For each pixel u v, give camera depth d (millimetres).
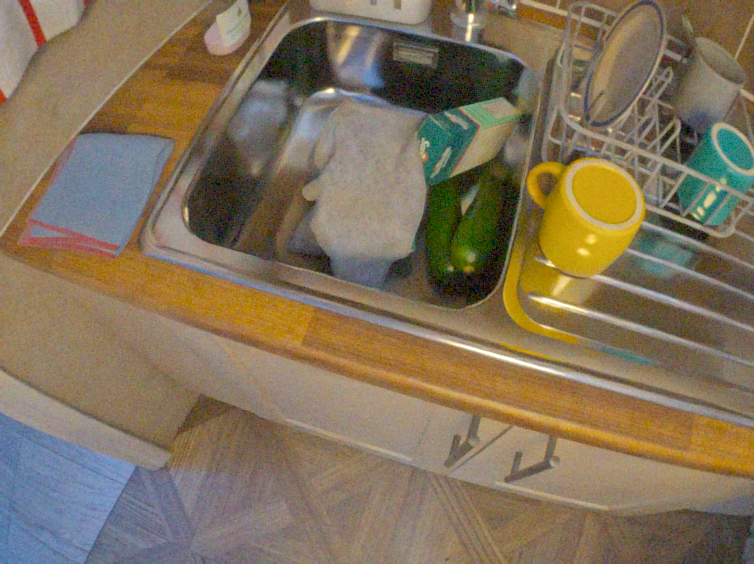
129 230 544
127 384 1034
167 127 611
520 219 545
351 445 1164
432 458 980
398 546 1236
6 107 474
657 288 518
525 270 529
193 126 610
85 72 577
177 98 631
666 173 572
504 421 493
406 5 634
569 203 454
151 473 1312
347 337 501
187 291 524
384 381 493
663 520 1218
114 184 570
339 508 1277
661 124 604
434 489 1291
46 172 597
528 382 480
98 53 580
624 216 450
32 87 501
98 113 632
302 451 1336
